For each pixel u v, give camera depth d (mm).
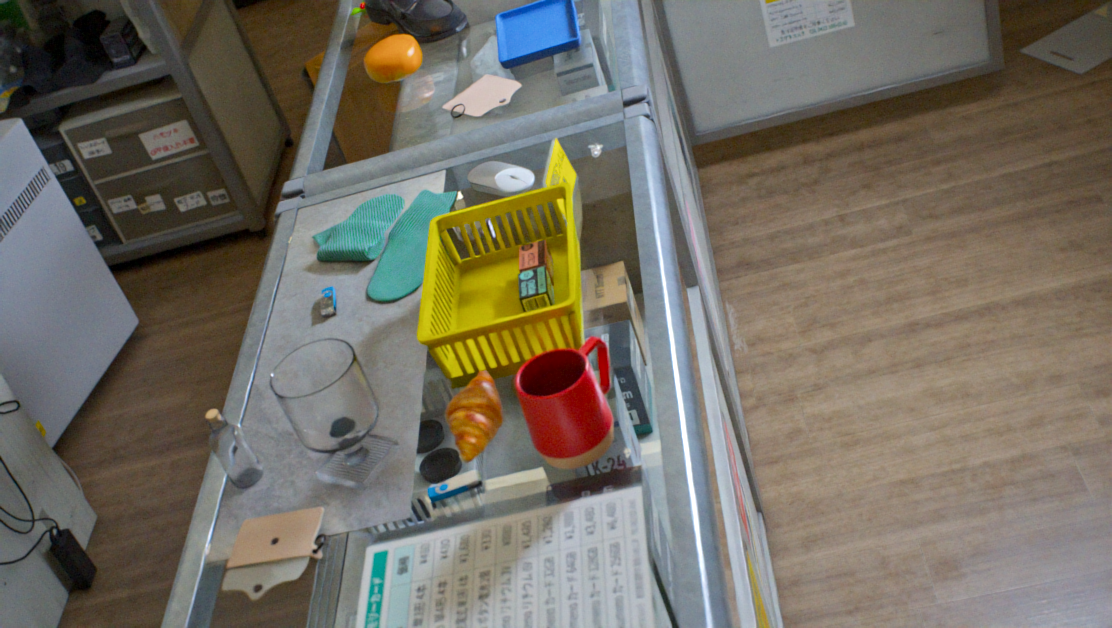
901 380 2755
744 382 2893
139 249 4052
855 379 2798
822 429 2712
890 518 2479
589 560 1318
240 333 3654
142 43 3808
